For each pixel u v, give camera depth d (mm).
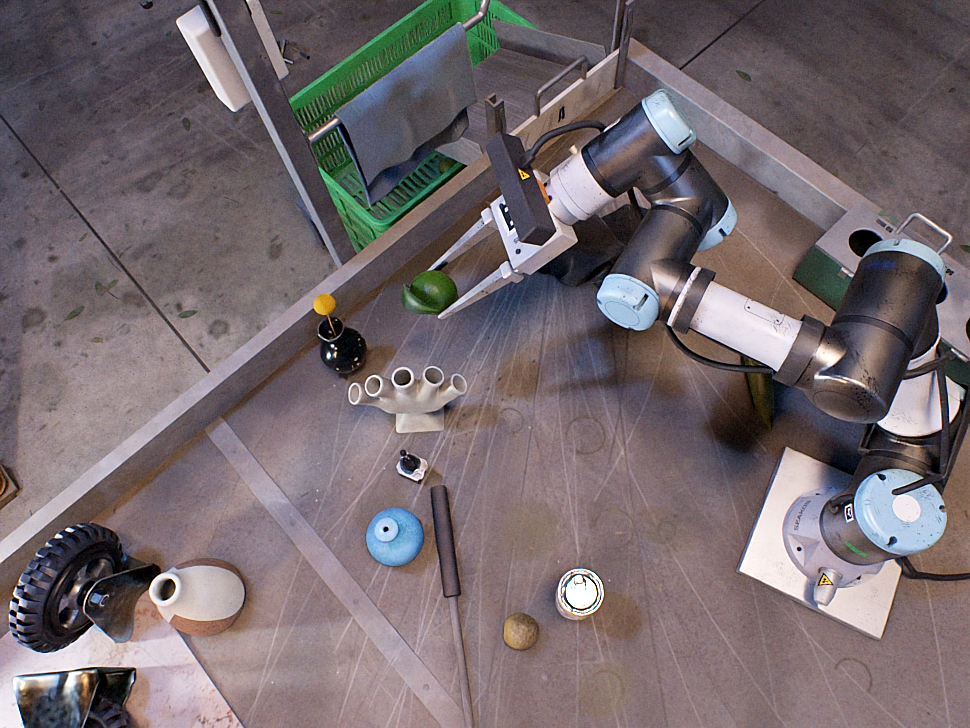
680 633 906
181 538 996
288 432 1048
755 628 902
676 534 955
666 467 991
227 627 932
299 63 2300
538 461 1007
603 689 886
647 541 954
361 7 2383
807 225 1128
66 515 961
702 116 1159
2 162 2222
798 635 895
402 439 1032
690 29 2249
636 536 957
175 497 1020
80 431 1840
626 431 1015
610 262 1113
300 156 852
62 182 2172
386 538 877
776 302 1079
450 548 946
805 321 632
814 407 1011
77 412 1862
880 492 742
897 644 883
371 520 989
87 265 2043
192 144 2195
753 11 2263
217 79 733
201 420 1040
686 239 684
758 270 1103
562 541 961
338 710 896
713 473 984
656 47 2227
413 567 960
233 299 1966
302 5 2406
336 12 2381
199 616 869
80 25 2446
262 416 1061
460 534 974
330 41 2330
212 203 2100
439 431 1034
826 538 838
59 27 2449
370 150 943
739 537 948
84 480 965
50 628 828
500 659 907
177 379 1880
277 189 2104
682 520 961
